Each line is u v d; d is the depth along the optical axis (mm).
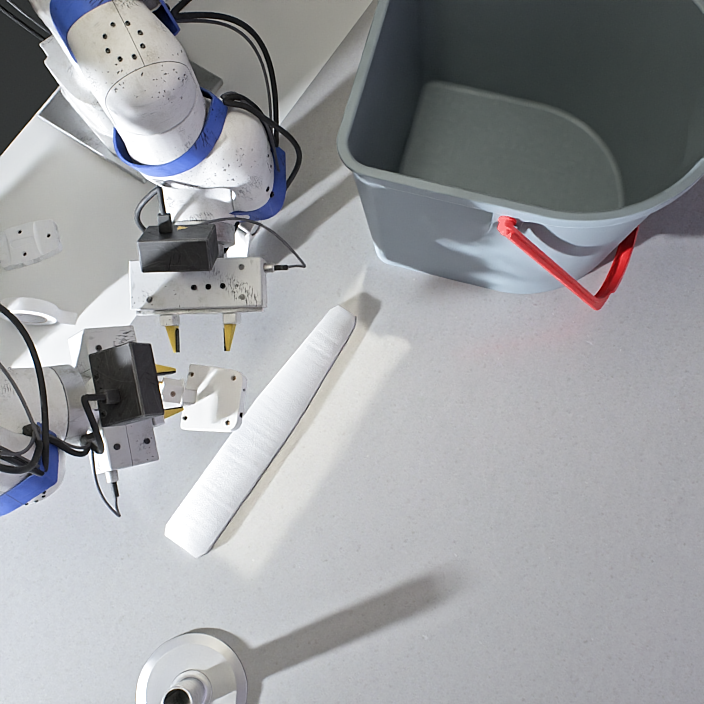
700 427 883
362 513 867
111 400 646
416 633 834
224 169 696
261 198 765
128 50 560
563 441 882
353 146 719
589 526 858
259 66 1016
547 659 824
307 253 946
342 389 903
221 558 857
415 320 922
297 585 849
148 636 838
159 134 622
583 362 905
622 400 893
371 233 866
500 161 967
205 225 737
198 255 708
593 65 883
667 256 936
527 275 851
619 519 859
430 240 819
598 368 903
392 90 827
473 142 975
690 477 869
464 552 854
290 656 830
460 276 909
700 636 827
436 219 758
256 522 866
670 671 819
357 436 888
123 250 955
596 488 868
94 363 669
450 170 965
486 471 875
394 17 762
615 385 897
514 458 878
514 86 965
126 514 872
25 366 920
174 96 589
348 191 966
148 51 564
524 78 945
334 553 856
